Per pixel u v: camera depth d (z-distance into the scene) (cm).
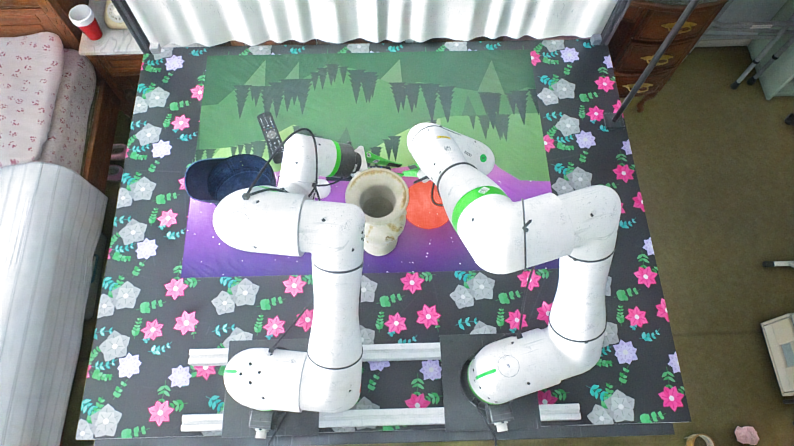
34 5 201.6
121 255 163.2
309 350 119.2
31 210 190.5
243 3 175.6
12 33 211.5
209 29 185.9
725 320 233.9
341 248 104.1
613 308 157.6
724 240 247.8
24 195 192.2
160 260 162.6
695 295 238.0
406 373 150.5
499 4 179.6
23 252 184.9
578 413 142.9
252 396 121.2
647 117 272.4
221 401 147.6
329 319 112.4
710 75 282.2
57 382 188.9
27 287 181.6
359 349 119.5
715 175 260.2
